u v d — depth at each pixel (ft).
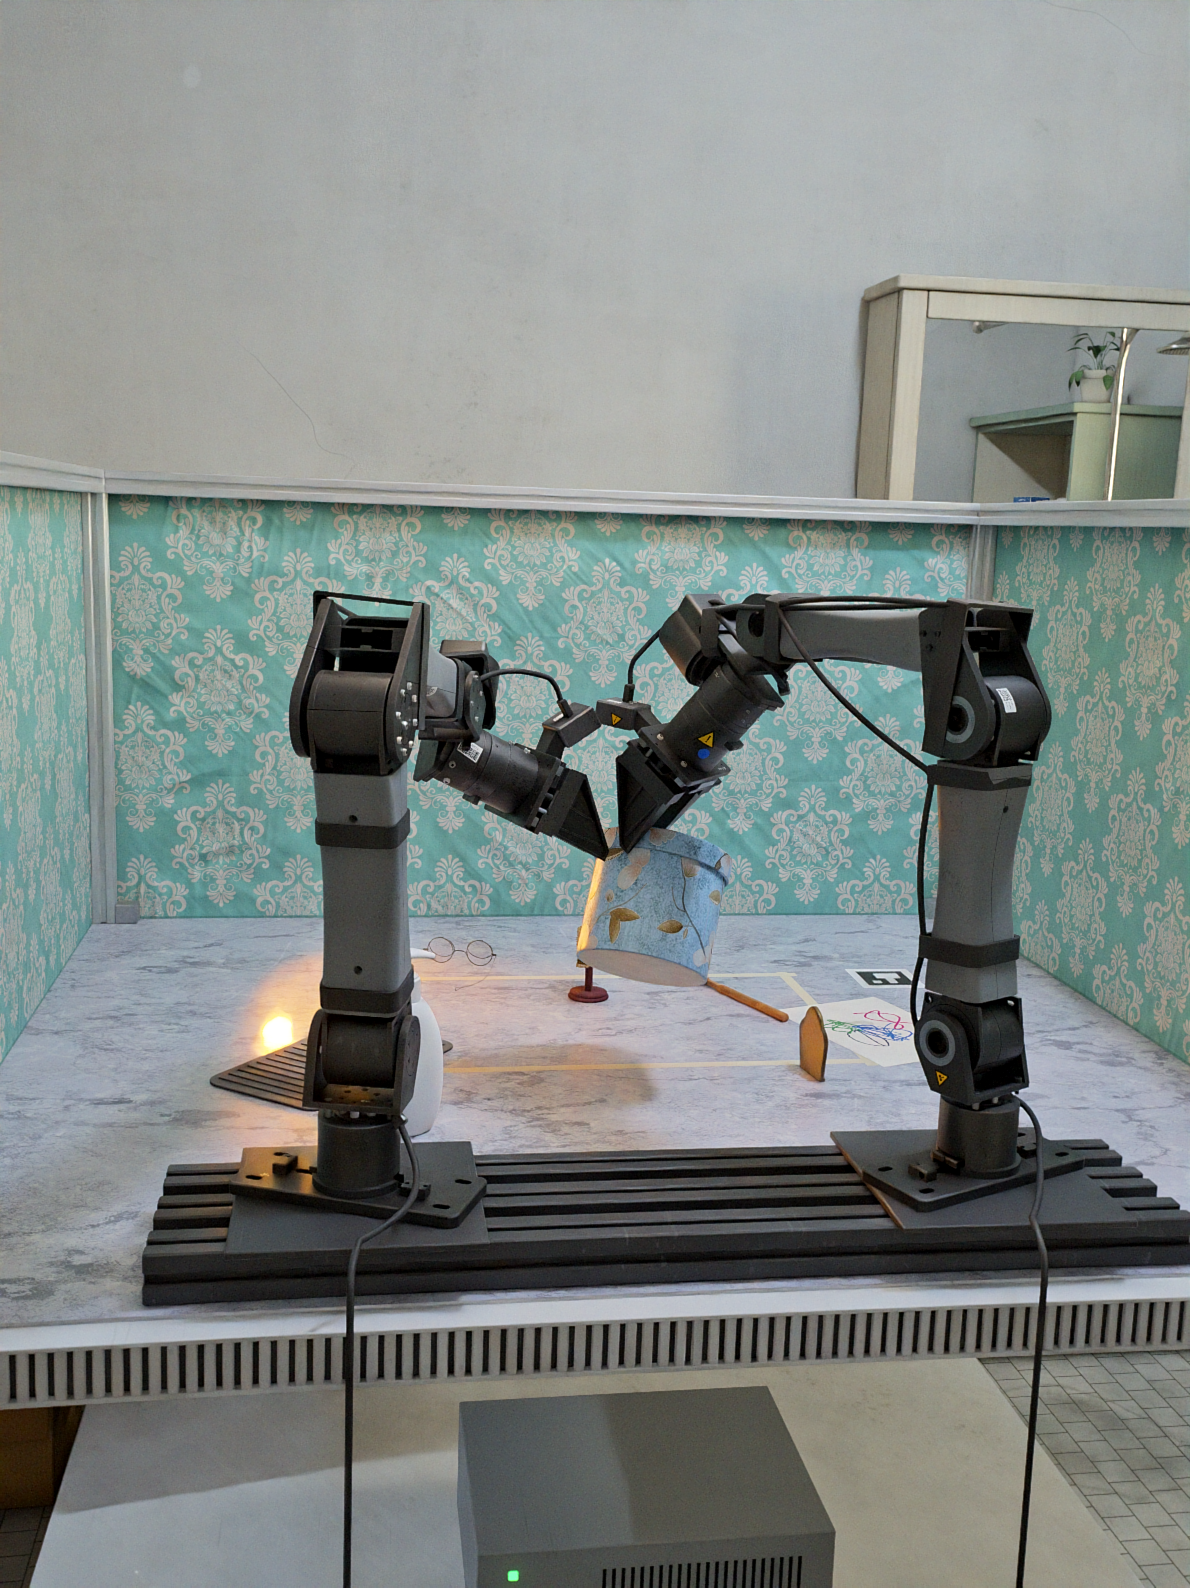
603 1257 3.853
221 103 8.133
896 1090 5.263
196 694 6.985
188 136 8.135
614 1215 3.935
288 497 6.795
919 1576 5.880
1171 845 5.747
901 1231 3.937
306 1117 4.850
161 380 8.327
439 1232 3.766
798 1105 5.092
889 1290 3.897
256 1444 6.552
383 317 8.457
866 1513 6.236
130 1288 3.762
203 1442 6.556
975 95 8.774
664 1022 5.893
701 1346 3.760
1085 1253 4.027
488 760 4.699
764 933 7.244
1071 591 6.555
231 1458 6.452
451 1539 5.989
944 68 8.719
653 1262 3.861
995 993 4.112
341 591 6.997
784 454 8.963
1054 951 6.689
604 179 8.520
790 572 7.290
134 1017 5.749
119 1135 4.669
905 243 8.859
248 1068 5.227
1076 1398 8.495
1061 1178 4.217
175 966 6.405
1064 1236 4.009
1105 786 6.247
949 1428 6.844
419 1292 3.773
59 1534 5.959
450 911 7.343
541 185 8.470
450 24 8.249
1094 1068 5.557
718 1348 3.770
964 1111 4.110
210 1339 3.565
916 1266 3.961
